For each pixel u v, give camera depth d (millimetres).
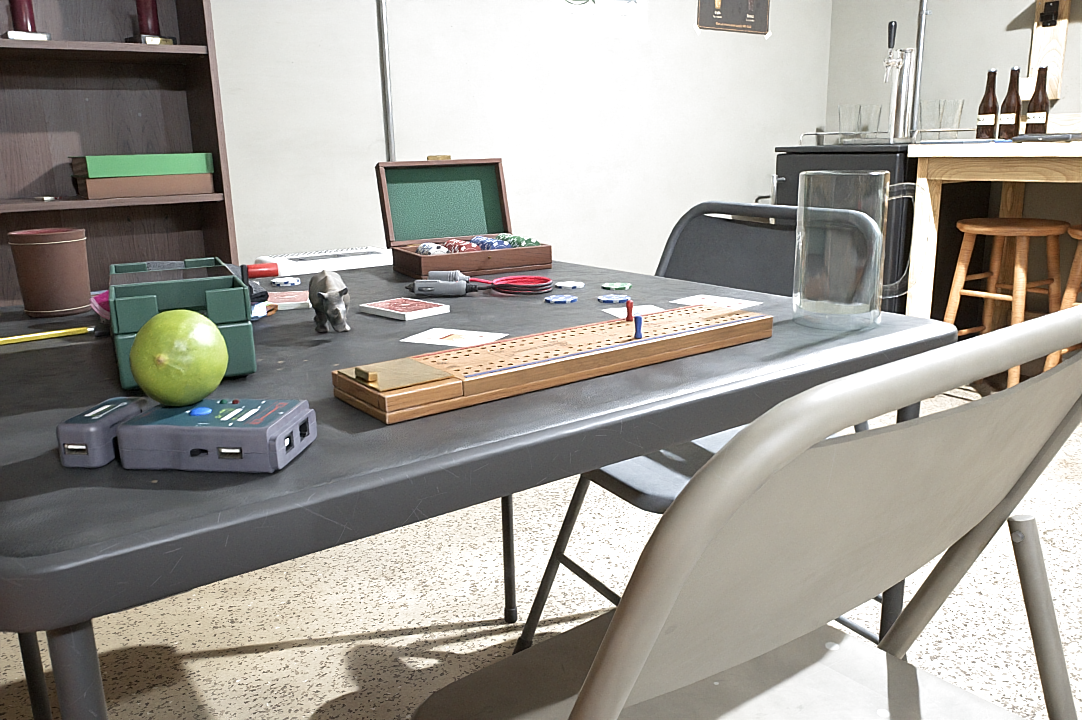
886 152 2930
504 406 633
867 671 738
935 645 1562
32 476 519
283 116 2552
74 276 1030
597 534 2038
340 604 1755
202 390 545
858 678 731
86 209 2286
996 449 508
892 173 2863
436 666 1538
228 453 518
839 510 417
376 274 1305
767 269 1339
